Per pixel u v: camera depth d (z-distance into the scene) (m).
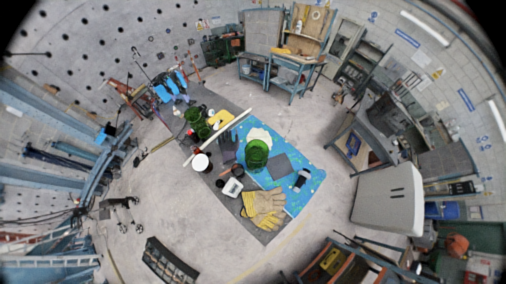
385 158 0.651
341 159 1.354
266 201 0.494
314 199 1.202
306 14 0.422
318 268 0.807
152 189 1.279
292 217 0.494
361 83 1.483
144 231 1.069
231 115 0.697
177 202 1.225
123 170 1.361
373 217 0.712
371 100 0.836
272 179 0.558
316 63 1.036
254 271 0.955
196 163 0.492
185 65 1.960
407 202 0.372
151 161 1.426
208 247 1.056
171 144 1.502
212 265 0.977
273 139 0.630
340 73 1.753
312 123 1.557
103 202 0.659
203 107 0.660
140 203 1.206
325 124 1.558
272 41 0.973
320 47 0.735
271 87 1.870
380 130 0.633
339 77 2.038
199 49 1.785
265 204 0.488
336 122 1.584
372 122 0.648
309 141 1.449
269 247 1.053
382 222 0.569
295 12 0.470
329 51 1.531
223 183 0.538
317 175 0.552
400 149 1.422
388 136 0.602
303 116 1.602
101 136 0.711
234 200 0.534
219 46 2.028
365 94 0.872
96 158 0.864
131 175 1.361
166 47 1.196
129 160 1.466
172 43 1.203
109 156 0.975
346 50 1.154
